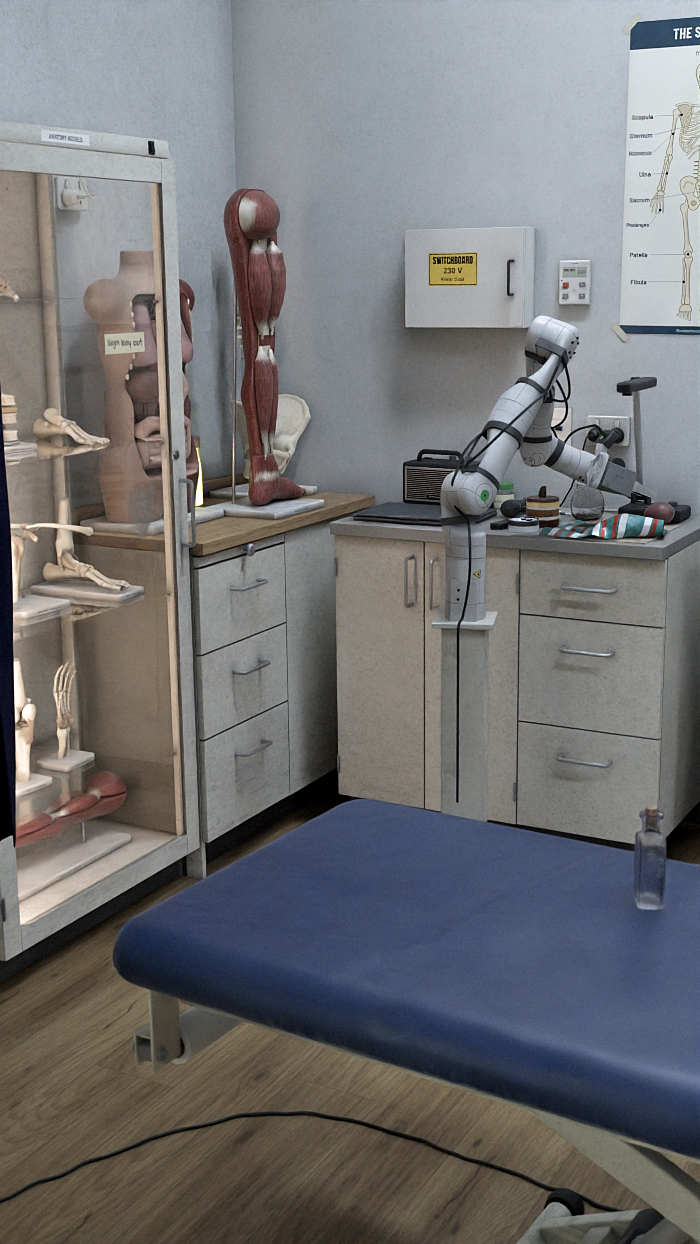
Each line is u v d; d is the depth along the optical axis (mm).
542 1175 2628
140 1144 2736
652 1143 1657
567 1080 1697
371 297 4421
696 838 4186
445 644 3378
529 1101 1727
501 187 4163
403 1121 2801
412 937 2004
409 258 4236
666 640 3695
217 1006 1964
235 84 4494
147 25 4108
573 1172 2635
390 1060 1826
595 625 3747
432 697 4011
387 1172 2642
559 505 4271
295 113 4418
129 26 4040
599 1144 1917
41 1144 2740
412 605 3978
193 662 3809
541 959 1934
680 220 3946
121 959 2045
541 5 4008
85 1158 2695
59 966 3451
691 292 3970
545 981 1875
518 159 4124
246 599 3958
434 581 3937
